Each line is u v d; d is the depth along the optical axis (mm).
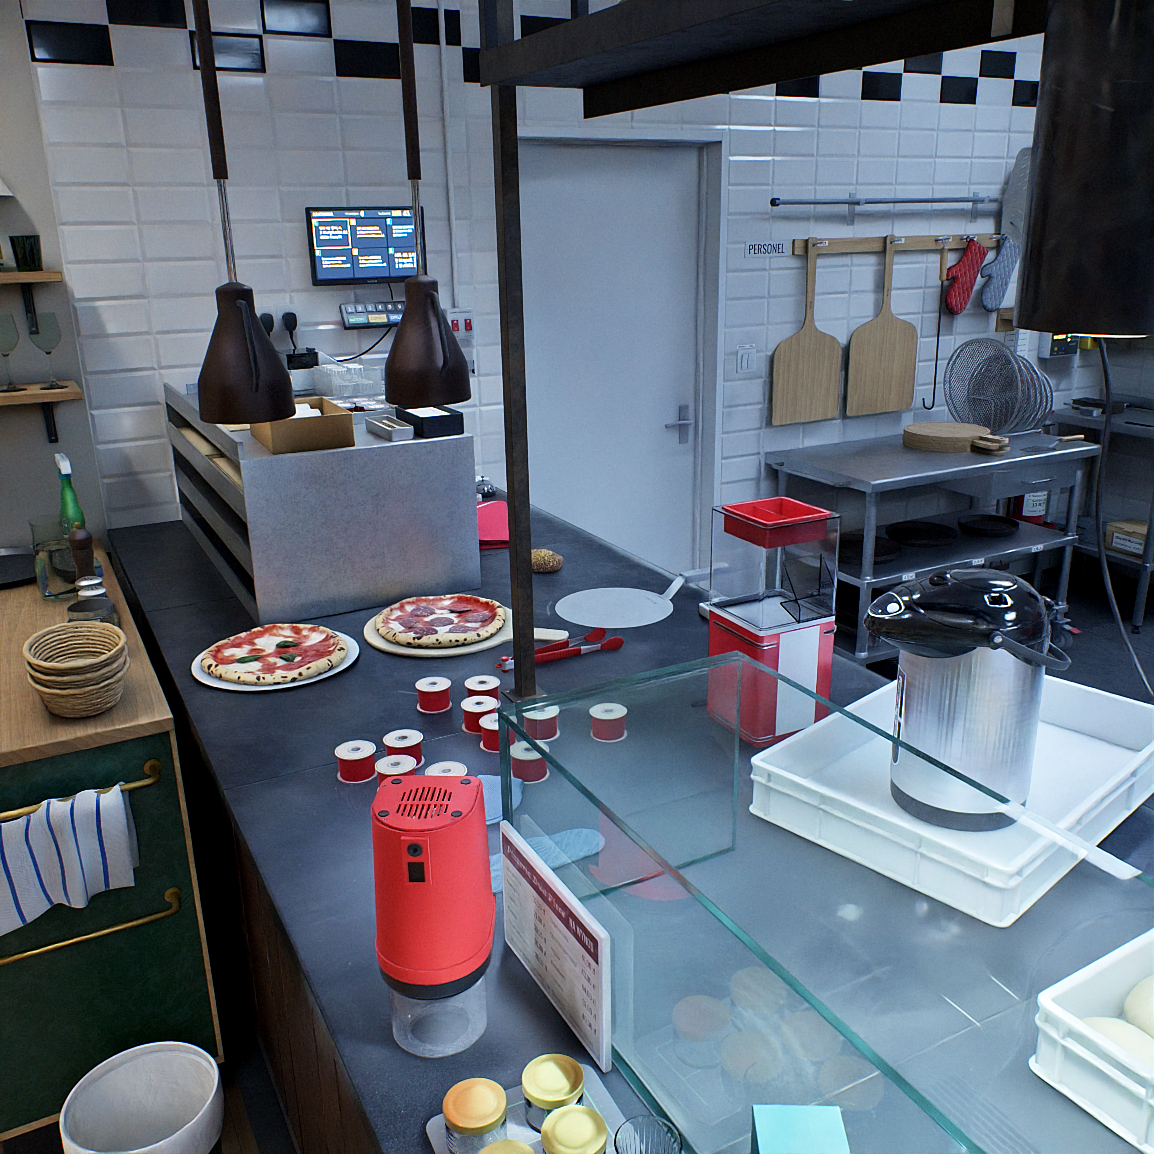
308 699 2006
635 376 4008
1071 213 541
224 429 2380
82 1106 1858
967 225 4436
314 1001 1235
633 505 4162
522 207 3620
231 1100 2282
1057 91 538
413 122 2013
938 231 4371
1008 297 4660
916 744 1514
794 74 1253
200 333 3147
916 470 3898
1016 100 4377
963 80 4221
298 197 3173
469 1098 1022
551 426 3898
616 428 4031
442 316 2121
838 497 4510
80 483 3104
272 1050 2137
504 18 1631
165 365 3126
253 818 1606
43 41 2777
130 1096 1944
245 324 1896
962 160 4329
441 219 3392
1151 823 1551
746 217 3922
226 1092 2304
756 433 4214
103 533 3171
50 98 2817
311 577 2389
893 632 1463
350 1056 1143
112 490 3150
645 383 4037
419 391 2098
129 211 2974
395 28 3172
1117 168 522
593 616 2398
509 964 1280
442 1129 1045
